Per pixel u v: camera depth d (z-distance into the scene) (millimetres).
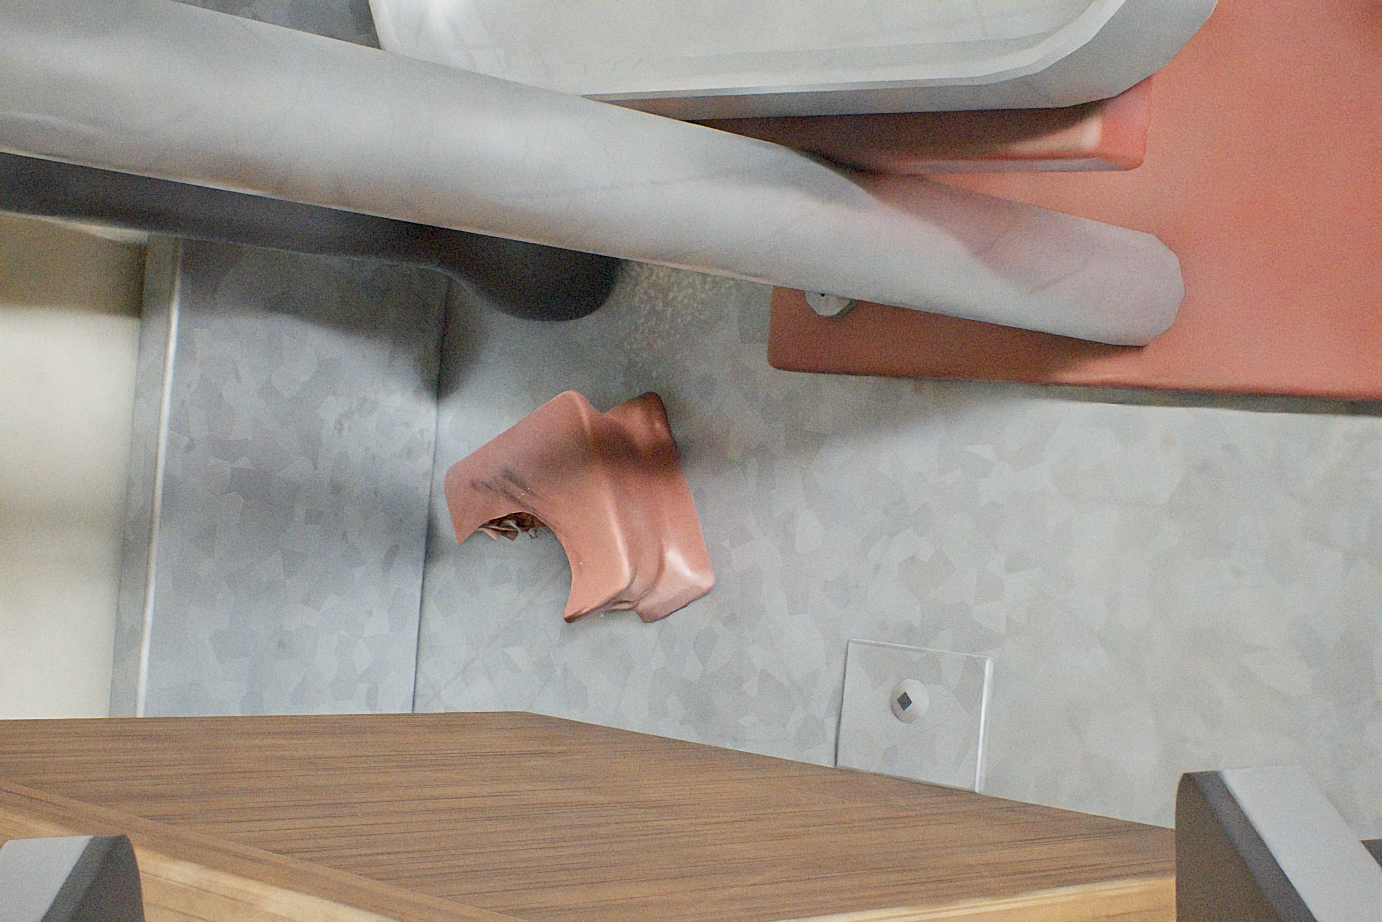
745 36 435
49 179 518
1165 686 529
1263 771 147
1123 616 537
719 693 610
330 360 651
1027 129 410
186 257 615
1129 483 537
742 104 426
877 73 395
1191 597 526
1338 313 494
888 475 580
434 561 679
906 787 557
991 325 548
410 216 371
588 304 635
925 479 573
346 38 647
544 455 611
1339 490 505
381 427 665
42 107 316
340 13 645
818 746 589
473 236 609
